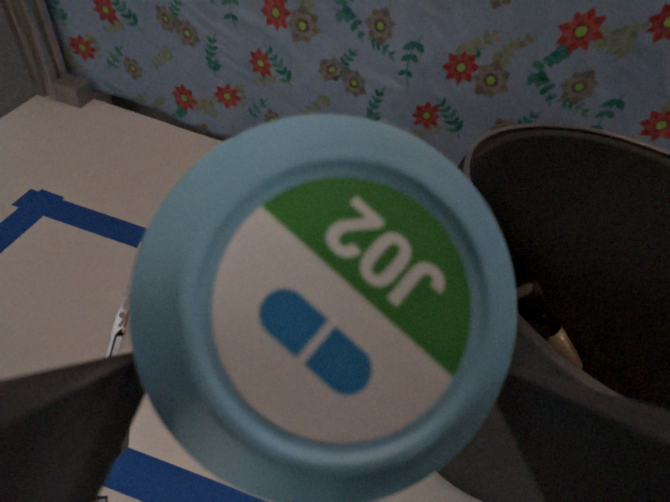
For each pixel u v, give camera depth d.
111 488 0.402
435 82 0.584
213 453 0.084
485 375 0.076
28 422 0.054
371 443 0.074
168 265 0.086
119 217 0.604
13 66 1.162
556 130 0.414
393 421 0.075
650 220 0.442
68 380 0.069
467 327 0.078
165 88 0.728
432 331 0.077
